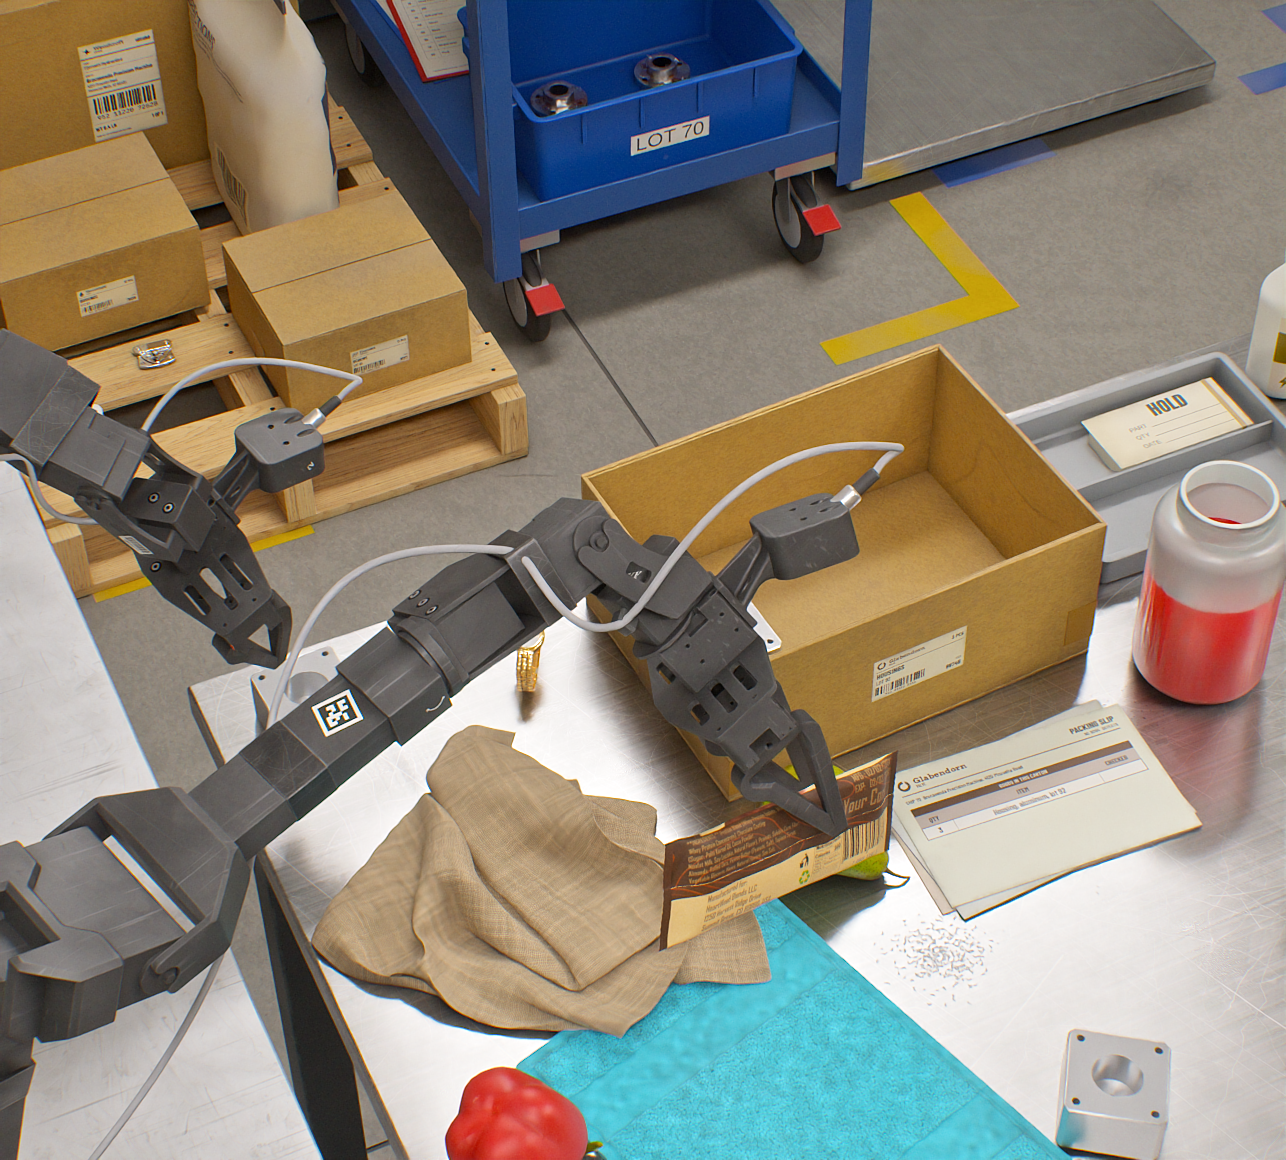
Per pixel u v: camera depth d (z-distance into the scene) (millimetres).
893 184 3827
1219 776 1875
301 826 1850
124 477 1646
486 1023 1726
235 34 3301
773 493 2019
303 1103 2253
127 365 3379
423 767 1887
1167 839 1836
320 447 1728
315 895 1808
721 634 1400
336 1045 2198
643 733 1907
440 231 3760
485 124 3269
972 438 2002
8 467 2090
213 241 3554
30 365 1643
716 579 1404
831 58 3900
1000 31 3945
